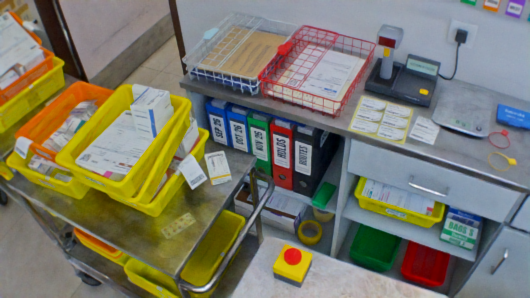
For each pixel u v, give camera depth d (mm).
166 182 1194
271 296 956
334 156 1722
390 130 1184
